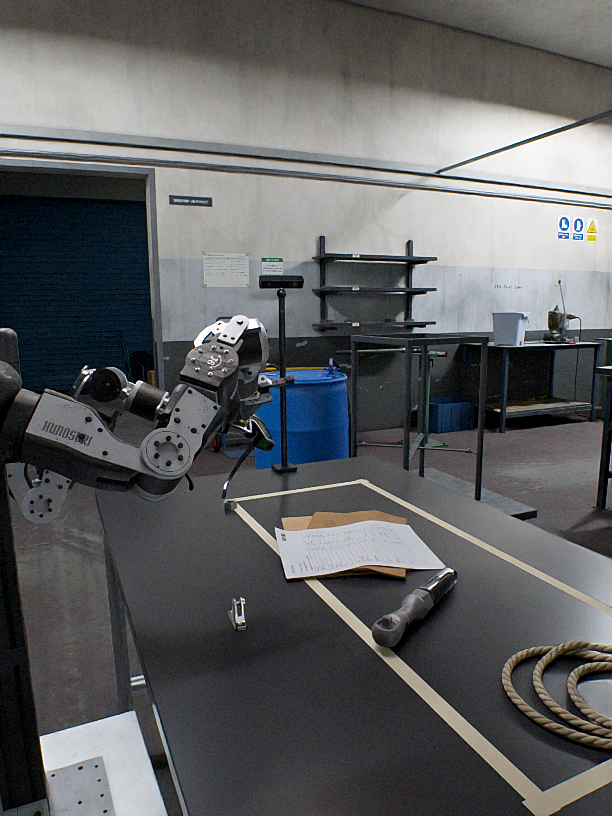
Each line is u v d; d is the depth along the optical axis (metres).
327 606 0.911
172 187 4.835
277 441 2.981
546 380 6.914
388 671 0.742
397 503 1.392
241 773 0.576
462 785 0.555
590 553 1.088
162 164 4.773
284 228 5.290
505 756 0.591
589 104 6.533
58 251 8.430
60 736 1.059
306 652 0.787
